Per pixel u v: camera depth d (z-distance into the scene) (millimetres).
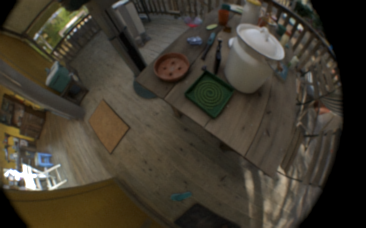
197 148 992
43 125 2099
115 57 1858
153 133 1158
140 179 1005
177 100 407
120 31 732
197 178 882
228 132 320
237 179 763
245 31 207
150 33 1873
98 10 375
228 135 317
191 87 392
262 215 433
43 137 1900
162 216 785
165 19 1998
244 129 306
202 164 923
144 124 1225
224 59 419
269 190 555
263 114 303
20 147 1192
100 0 329
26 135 1473
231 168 824
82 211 371
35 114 1748
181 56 449
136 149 1139
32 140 1963
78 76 1911
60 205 274
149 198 903
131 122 1270
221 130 329
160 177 971
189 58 465
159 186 939
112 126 1308
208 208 720
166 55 468
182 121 1126
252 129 296
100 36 2669
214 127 339
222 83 368
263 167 234
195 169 922
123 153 1157
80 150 1340
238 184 735
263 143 265
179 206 804
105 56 2000
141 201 888
